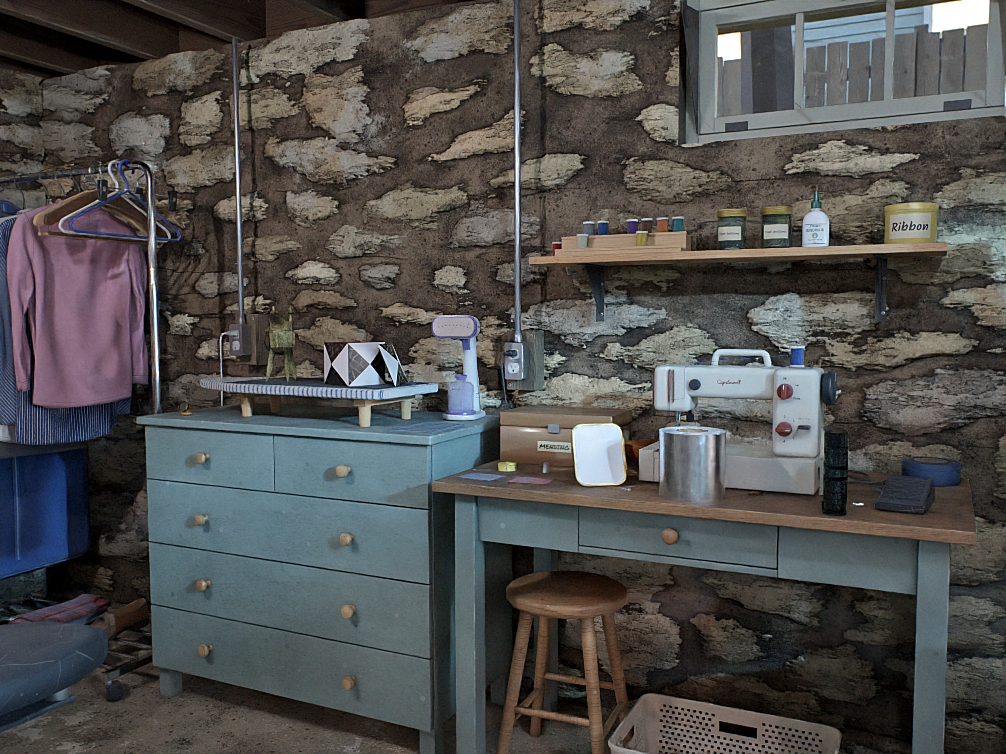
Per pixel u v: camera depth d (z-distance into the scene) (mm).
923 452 2101
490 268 2610
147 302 3257
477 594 2031
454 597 2255
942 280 2072
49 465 3152
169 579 2540
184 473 2486
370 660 2238
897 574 1629
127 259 2955
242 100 2963
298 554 2320
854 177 2148
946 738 2123
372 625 2228
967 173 2041
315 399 2925
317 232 2881
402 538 2170
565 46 2456
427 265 2697
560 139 2482
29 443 2732
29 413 2730
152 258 2662
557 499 1872
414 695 2184
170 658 2560
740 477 1885
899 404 2118
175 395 3193
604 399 2449
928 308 2093
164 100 3147
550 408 2341
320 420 2427
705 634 2376
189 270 3137
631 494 1852
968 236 2028
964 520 1609
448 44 2605
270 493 2350
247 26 2969
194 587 2498
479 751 2063
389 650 2209
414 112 2665
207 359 3118
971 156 2034
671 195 2331
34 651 1001
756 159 2245
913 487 1730
